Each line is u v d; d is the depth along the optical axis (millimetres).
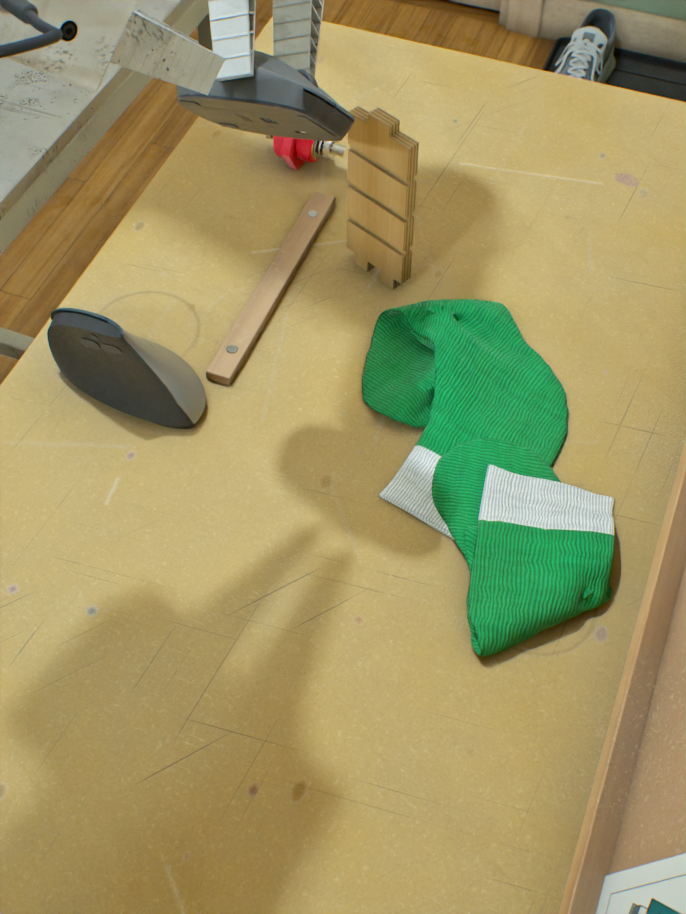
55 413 842
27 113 981
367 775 684
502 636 723
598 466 819
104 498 799
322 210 962
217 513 792
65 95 996
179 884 645
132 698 711
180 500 798
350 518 791
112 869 650
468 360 854
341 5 2596
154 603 750
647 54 2461
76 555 771
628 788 550
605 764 552
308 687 717
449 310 871
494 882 648
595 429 839
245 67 640
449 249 948
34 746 692
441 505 790
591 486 809
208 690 715
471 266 937
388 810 671
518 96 1069
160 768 685
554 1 2471
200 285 921
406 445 828
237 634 738
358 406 849
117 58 521
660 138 1035
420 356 870
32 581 759
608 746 559
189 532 783
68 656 727
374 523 789
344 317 902
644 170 1009
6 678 718
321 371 869
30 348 879
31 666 723
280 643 734
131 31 563
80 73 510
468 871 651
